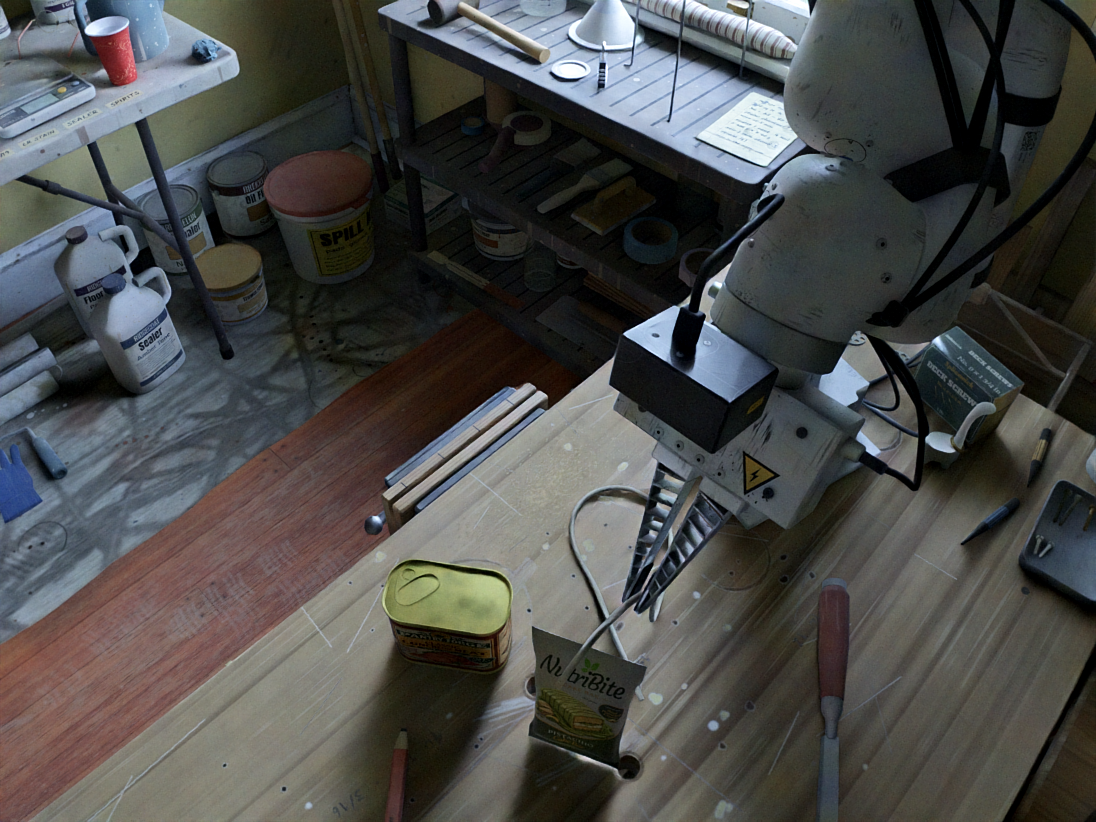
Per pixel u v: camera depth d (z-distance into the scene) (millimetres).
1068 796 915
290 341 2113
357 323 2155
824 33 453
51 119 1448
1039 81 535
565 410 916
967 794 639
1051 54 526
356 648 730
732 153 1359
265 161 2322
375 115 2585
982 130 423
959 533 809
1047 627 738
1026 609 751
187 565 1683
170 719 682
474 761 665
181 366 2052
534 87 1520
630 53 1595
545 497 840
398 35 1715
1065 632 734
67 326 2148
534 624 748
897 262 424
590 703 567
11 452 1858
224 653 1556
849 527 816
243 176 2276
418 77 2362
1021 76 536
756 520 811
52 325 2150
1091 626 737
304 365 2055
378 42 2403
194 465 1848
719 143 1377
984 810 630
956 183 429
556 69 1538
